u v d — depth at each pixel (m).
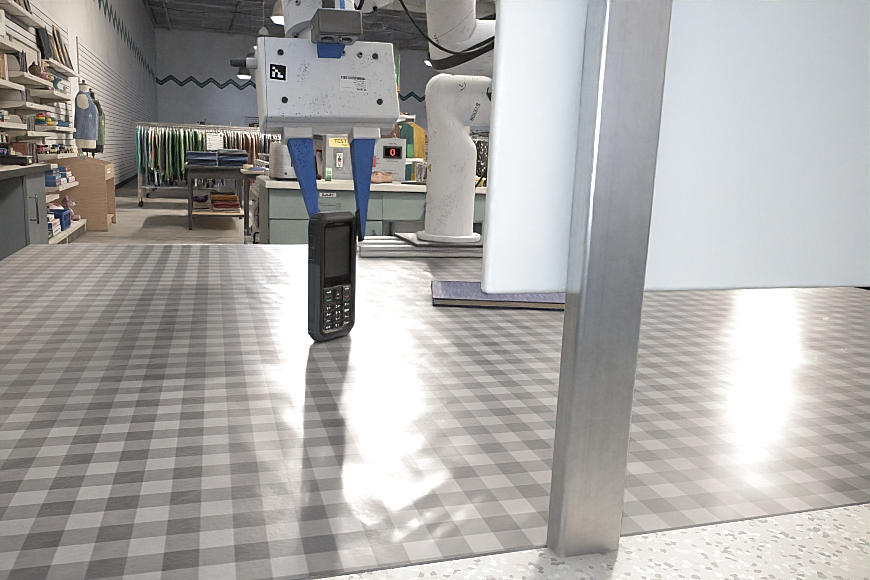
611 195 0.229
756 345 0.804
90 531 0.365
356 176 0.756
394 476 0.441
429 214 1.415
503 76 0.223
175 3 24.697
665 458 0.486
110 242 7.412
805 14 0.252
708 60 0.244
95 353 0.666
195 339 0.728
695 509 0.416
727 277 0.264
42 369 0.614
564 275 0.243
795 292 1.157
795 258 0.271
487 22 1.276
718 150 0.252
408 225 4.454
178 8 25.905
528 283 0.240
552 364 0.695
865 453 0.510
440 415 0.547
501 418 0.547
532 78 0.226
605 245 0.232
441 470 0.453
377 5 0.839
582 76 0.231
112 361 0.644
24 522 0.371
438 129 1.371
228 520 0.381
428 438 0.502
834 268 0.278
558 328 0.843
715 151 0.252
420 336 0.779
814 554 0.261
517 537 0.377
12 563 0.335
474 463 0.465
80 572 0.330
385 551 0.358
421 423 0.529
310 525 0.380
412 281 1.106
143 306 0.862
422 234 1.414
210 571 0.335
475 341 0.768
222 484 0.421
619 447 0.249
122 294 0.923
